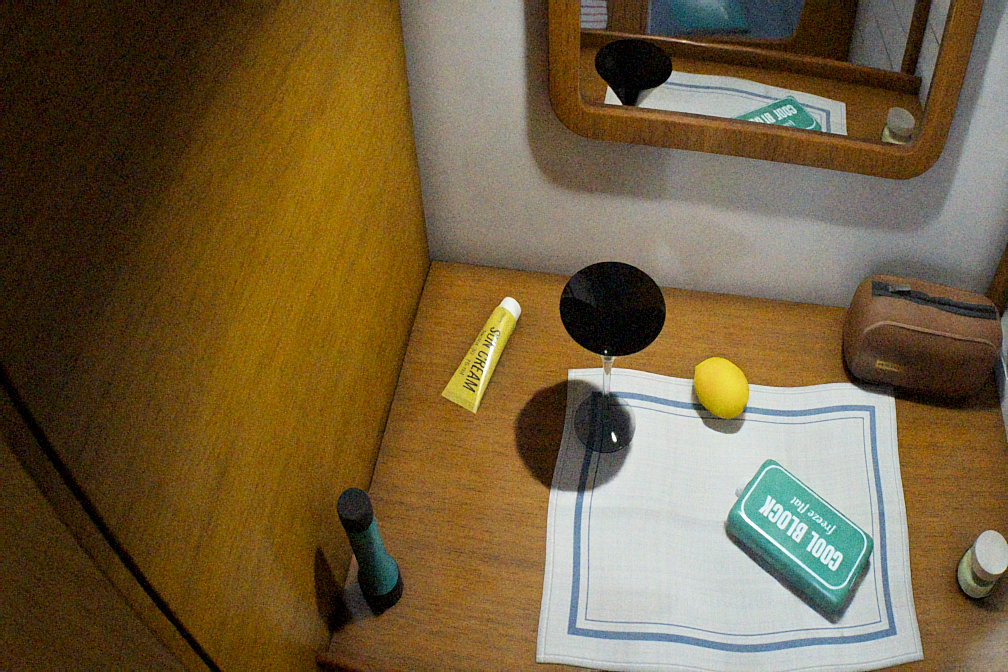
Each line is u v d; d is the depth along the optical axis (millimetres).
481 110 948
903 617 766
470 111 952
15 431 312
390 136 887
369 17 775
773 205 964
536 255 1085
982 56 770
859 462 897
